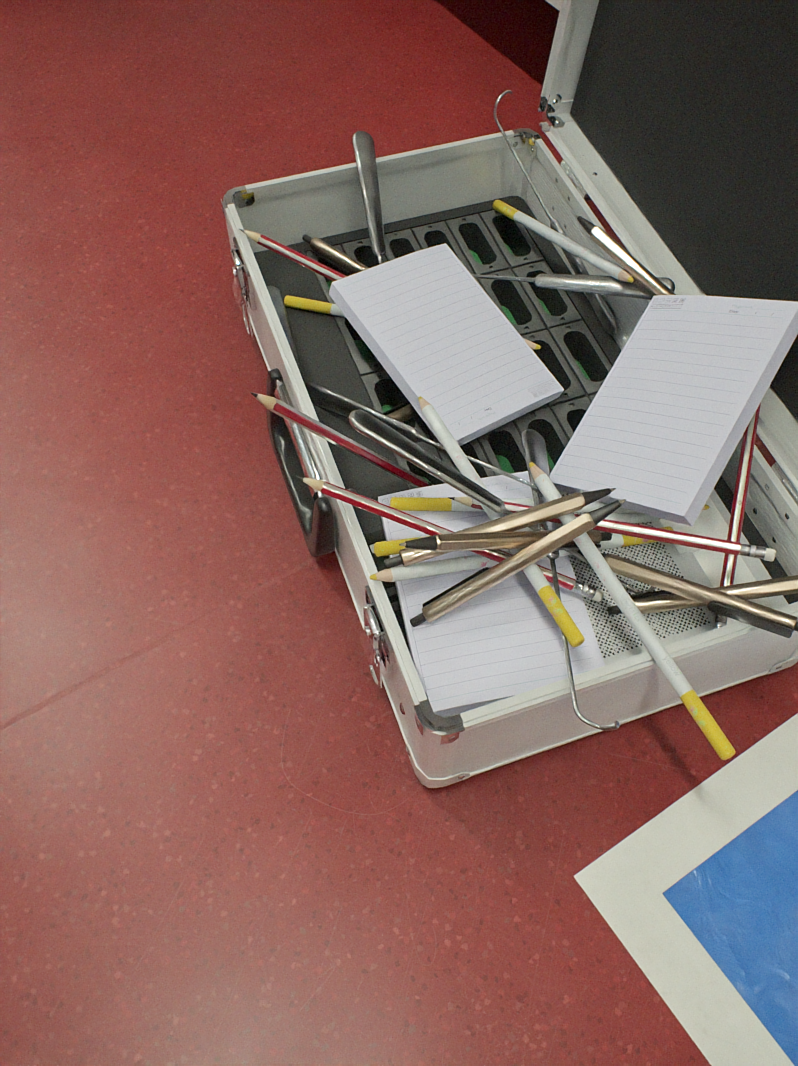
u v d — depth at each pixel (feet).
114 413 2.398
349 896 1.773
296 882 1.785
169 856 1.808
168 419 2.389
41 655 2.032
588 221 2.216
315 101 3.131
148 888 1.776
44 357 2.498
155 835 1.829
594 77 2.361
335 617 2.091
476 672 1.754
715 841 1.826
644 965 1.714
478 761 1.815
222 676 2.011
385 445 1.746
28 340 2.530
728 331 1.894
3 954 1.711
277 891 1.776
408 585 1.861
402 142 3.018
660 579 1.780
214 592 2.121
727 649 1.780
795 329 1.835
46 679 2.002
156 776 1.892
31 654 2.033
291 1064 1.623
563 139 2.446
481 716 1.625
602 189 2.340
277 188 2.401
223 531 2.210
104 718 1.957
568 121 2.498
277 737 1.939
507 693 1.731
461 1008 1.673
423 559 1.752
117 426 2.375
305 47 3.302
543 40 3.346
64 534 2.199
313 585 2.134
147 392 2.437
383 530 1.981
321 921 1.748
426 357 2.173
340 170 2.421
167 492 2.268
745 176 1.929
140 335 2.546
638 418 1.921
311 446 2.025
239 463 2.317
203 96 3.137
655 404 1.913
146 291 2.637
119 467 2.306
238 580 2.139
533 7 3.463
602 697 1.757
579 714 1.611
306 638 2.062
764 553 1.719
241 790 1.879
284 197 2.436
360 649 2.050
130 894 1.770
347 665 2.029
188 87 3.164
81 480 2.283
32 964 1.702
